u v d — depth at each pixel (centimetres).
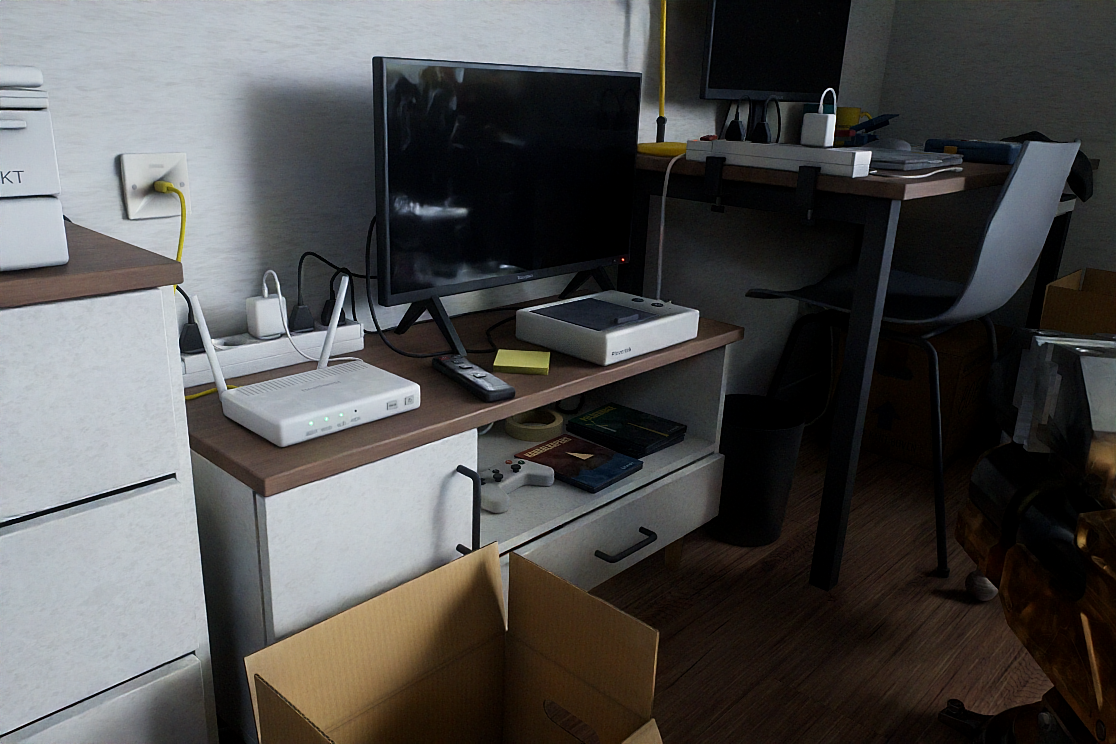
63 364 71.8
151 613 83.2
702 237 203.9
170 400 79.3
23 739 77.3
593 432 152.9
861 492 199.2
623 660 96.0
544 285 167.9
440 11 134.8
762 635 145.2
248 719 101.4
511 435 154.6
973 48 234.4
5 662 74.3
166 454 80.3
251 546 90.9
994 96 233.3
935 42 240.6
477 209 130.4
